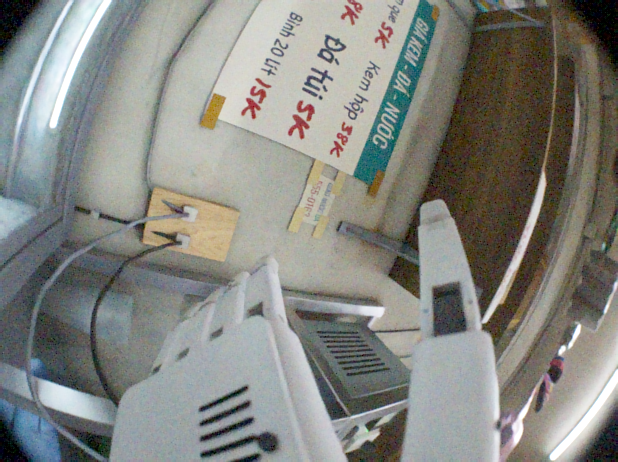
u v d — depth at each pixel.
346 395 0.295
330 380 0.316
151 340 0.468
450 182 0.567
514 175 0.415
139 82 0.303
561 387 0.778
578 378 0.696
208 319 0.118
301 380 0.059
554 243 0.929
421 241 0.082
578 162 0.809
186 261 0.448
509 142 0.429
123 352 0.446
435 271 0.065
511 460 0.811
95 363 0.157
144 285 0.426
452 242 0.072
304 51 0.389
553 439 0.643
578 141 0.798
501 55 0.434
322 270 0.585
